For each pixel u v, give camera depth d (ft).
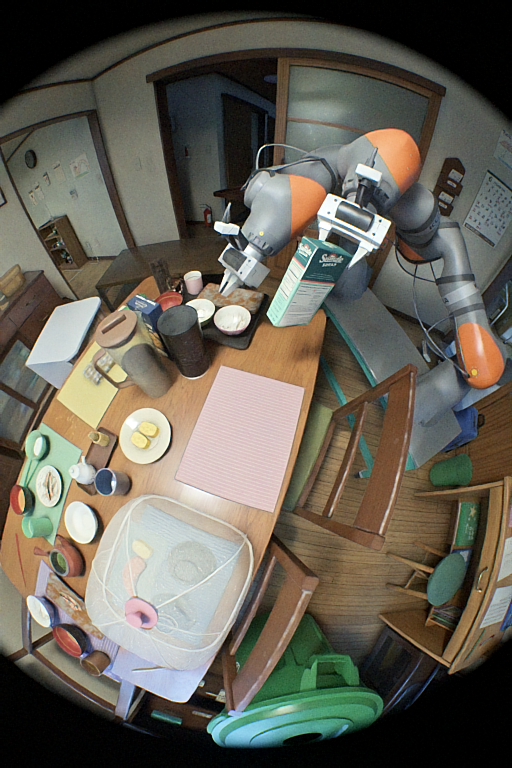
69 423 1.727
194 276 2.479
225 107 3.808
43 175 3.425
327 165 1.070
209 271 4.301
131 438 1.609
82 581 0.964
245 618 1.088
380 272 4.848
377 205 0.773
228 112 4.117
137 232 6.149
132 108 1.982
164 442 1.644
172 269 4.346
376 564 2.611
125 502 1.414
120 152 3.277
